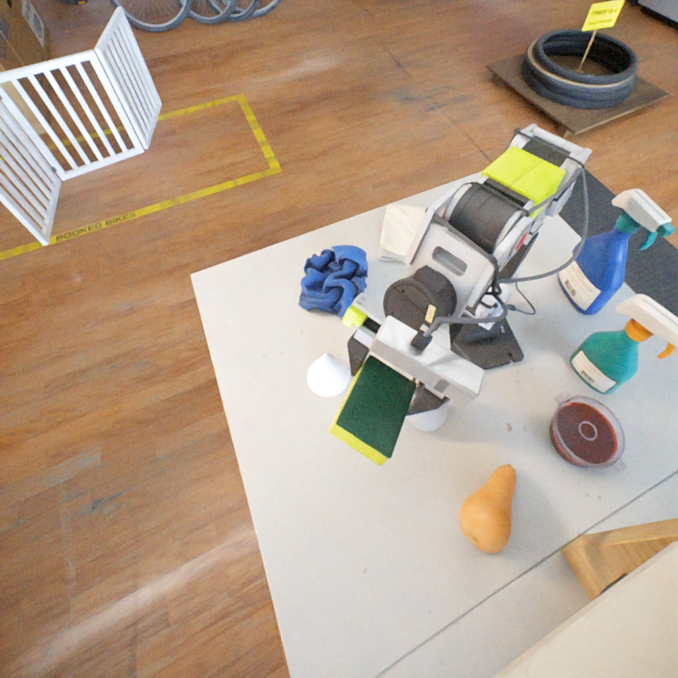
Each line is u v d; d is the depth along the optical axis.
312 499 0.630
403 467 0.656
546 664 0.319
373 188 2.254
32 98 2.484
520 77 2.741
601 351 0.671
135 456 1.456
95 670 1.145
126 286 1.882
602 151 2.439
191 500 1.376
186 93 2.814
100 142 2.504
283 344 0.783
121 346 1.706
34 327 1.760
